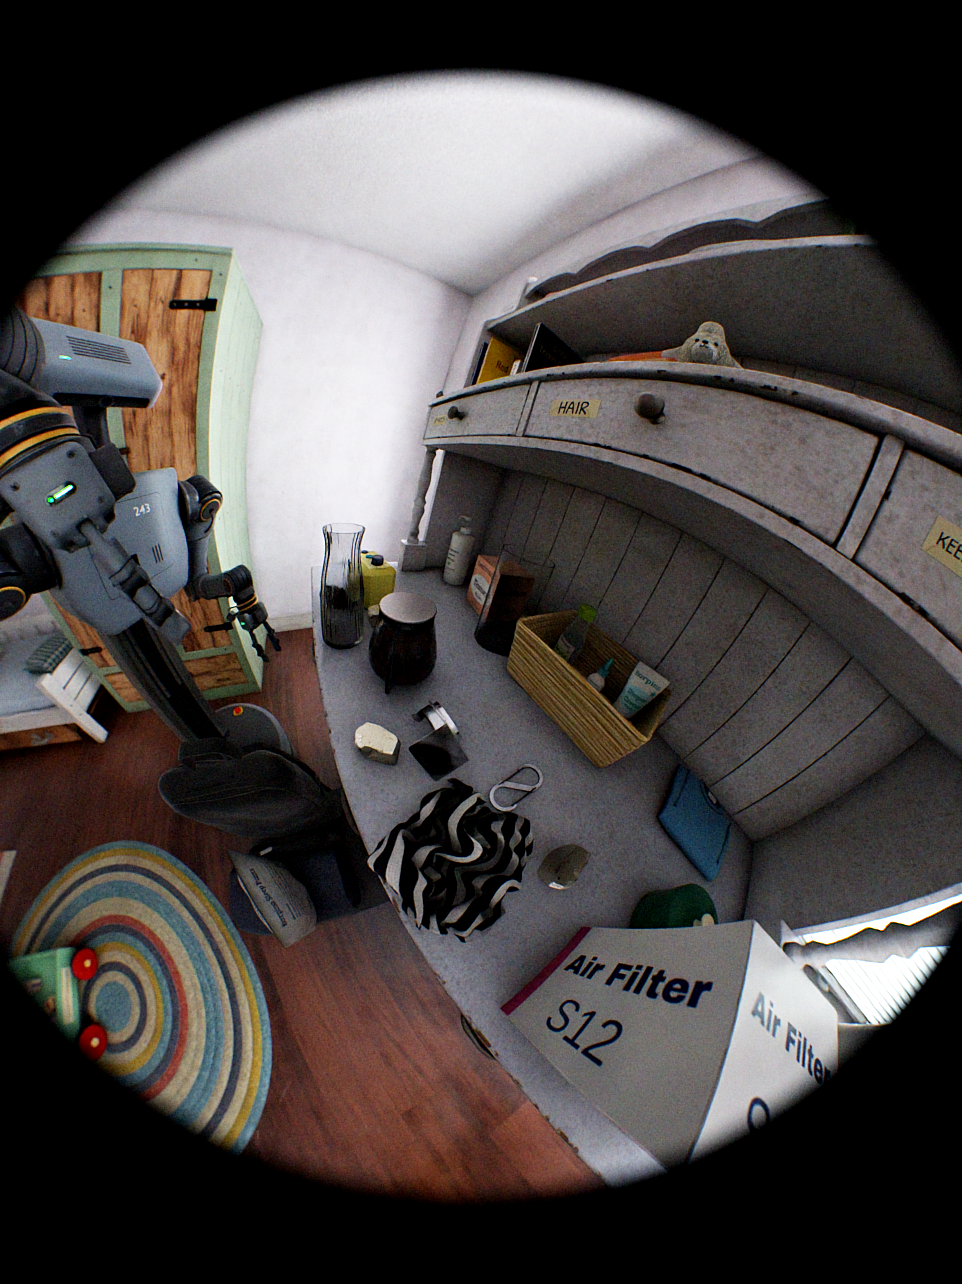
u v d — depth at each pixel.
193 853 0.376
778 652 0.210
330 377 0.749
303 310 0.399
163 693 0.365
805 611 0.153
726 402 0.078
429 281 0.502
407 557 0.693
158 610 0.091
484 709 0.384
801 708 0.170
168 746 0.614
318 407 0.839
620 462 0.181
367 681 0.365
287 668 1.332
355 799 0.223
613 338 0.238
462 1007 0.067
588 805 0.276
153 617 0.087
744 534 0.132
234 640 0.885
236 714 0.749
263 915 0.130
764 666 0.233
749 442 0.079
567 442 0.222
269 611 1.427
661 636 0.407
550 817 0.256
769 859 0.133
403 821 0.219
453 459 0.589
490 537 0.801
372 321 0.601
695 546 0.318
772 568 0.144
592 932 0.120
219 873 0.383
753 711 0.248
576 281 0.195
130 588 0.066
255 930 0.153
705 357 0.098
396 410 1.071
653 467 0.156
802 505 0.062
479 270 0.421
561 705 0.370
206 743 0.183
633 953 0.069
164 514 0.217
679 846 0.211
